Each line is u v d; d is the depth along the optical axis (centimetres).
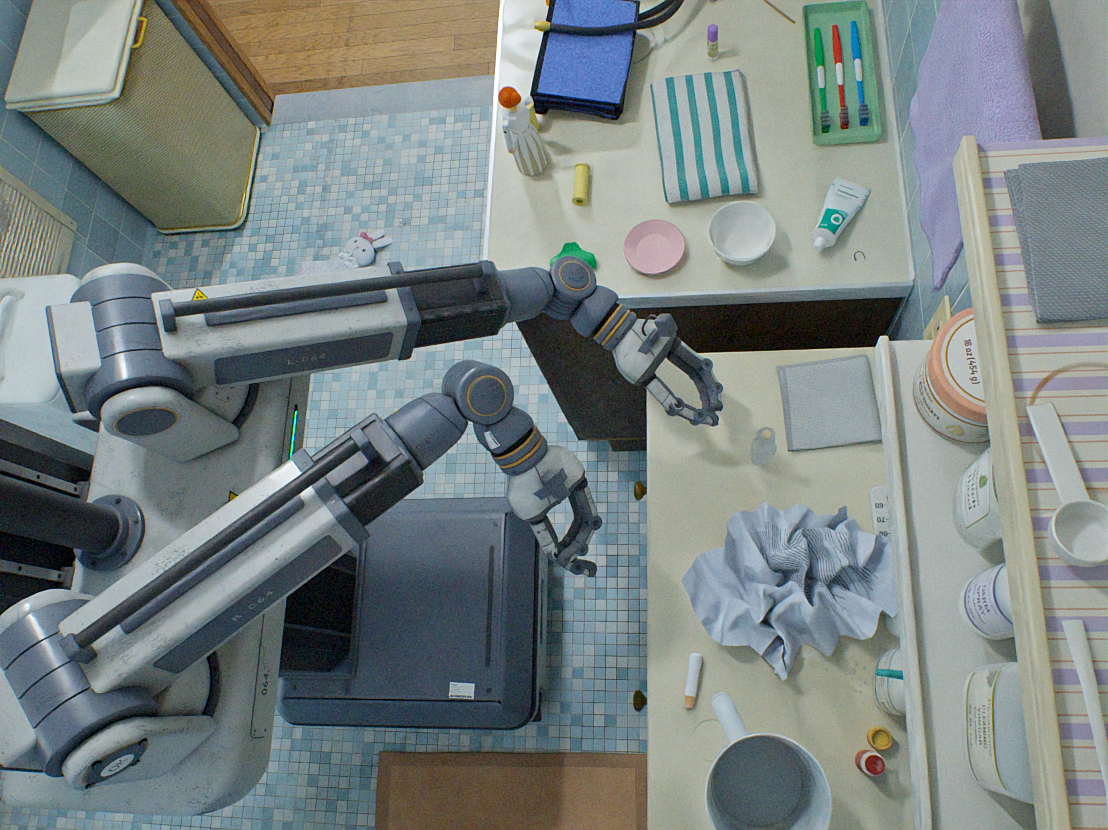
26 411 174.8
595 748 185.5
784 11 133.9
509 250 128.1
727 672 109.5
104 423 83.2
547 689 190.9
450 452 212.0
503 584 173.4
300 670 158.9
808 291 119.1
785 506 114.9
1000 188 48.4
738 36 133.8
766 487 116.1
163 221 238.8
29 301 175.3
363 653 173.2
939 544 71.0
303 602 153.0
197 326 87.5
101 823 196.8
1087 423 43.7
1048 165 47.4
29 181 202.5
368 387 221.0
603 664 190.7
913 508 72.3
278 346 90.3
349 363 98.9
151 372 83.0
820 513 113.9
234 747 87.8
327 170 244.6
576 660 191.9
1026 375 44.9
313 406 221.8
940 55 75.4
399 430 84.9
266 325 90.1
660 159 127.6
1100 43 61.3
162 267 243.2
